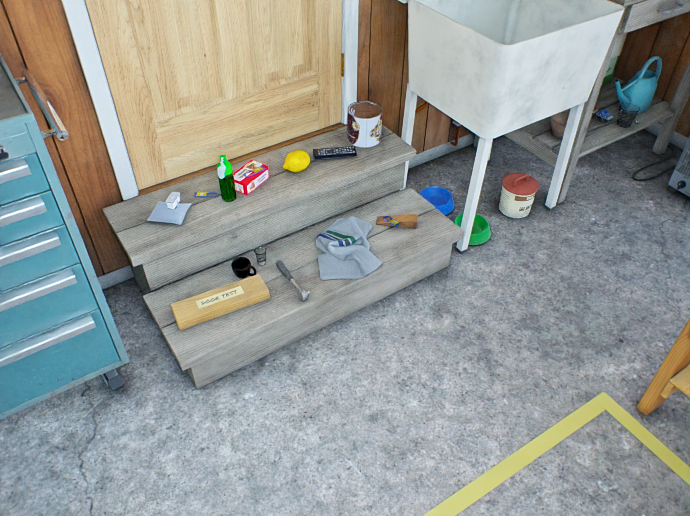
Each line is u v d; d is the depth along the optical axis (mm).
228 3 1878
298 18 2047
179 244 1927
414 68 2211
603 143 2568
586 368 2005
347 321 2149
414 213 2303
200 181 2143
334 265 2089
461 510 1659
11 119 1259
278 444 1801
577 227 2525
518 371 1996
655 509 1664
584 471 1743
